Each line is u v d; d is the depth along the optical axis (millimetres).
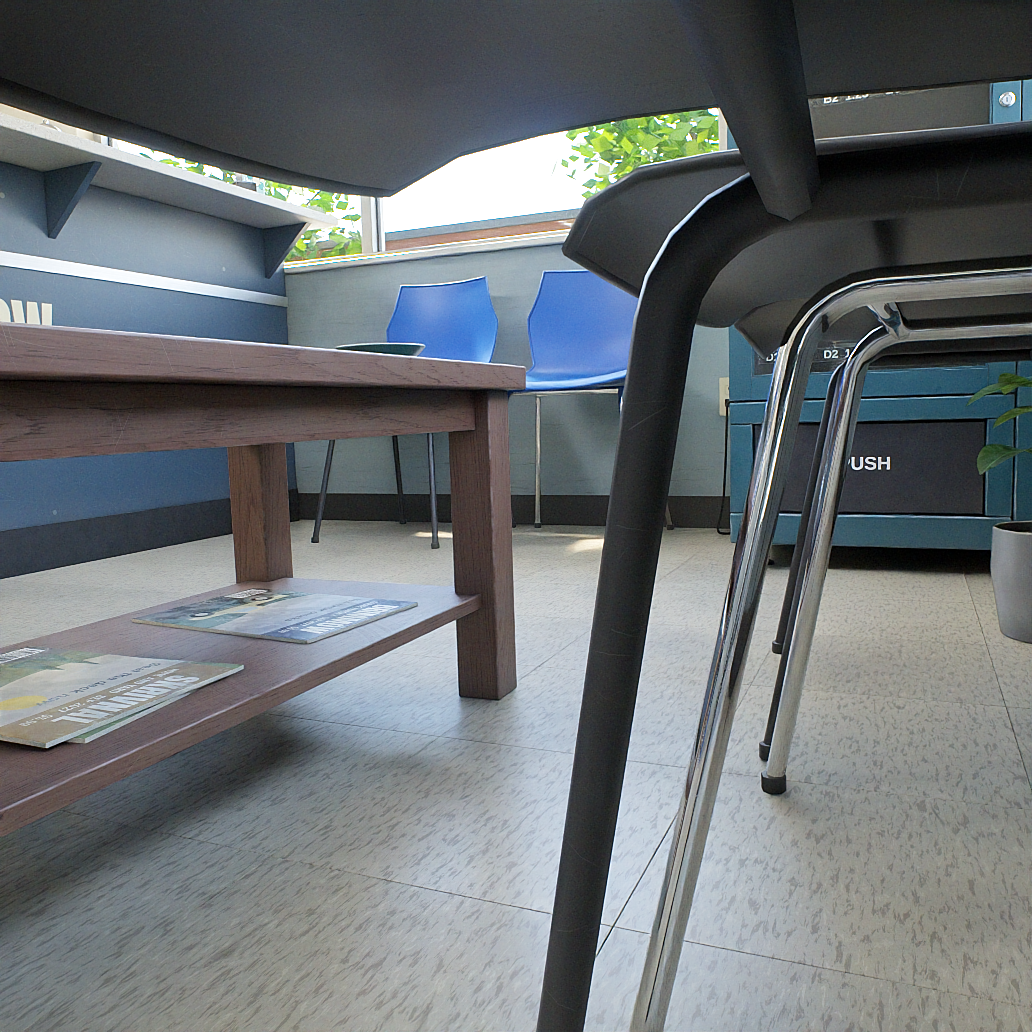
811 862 729
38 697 744
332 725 1096
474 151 334
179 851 781
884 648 1358
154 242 2693
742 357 1995
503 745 1012
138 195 2623
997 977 572
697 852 466
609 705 290
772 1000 559
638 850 760
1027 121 344
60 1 150
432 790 896
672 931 468
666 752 976
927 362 1192
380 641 940
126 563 2436
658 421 263
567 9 180
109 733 676
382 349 1050
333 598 1143
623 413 269
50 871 750
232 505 1306
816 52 219
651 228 460
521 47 204
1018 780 870
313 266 3210
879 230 451
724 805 840
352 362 814
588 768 299
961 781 873
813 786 875
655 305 254
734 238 244
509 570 1191
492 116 277
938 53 224
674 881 467
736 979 582
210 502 2916
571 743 1012
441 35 191
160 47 172
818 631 1473
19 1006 573
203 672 806
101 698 737
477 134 301
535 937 637
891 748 964
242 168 224
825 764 928
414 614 1054
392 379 877
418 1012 559
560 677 1265
